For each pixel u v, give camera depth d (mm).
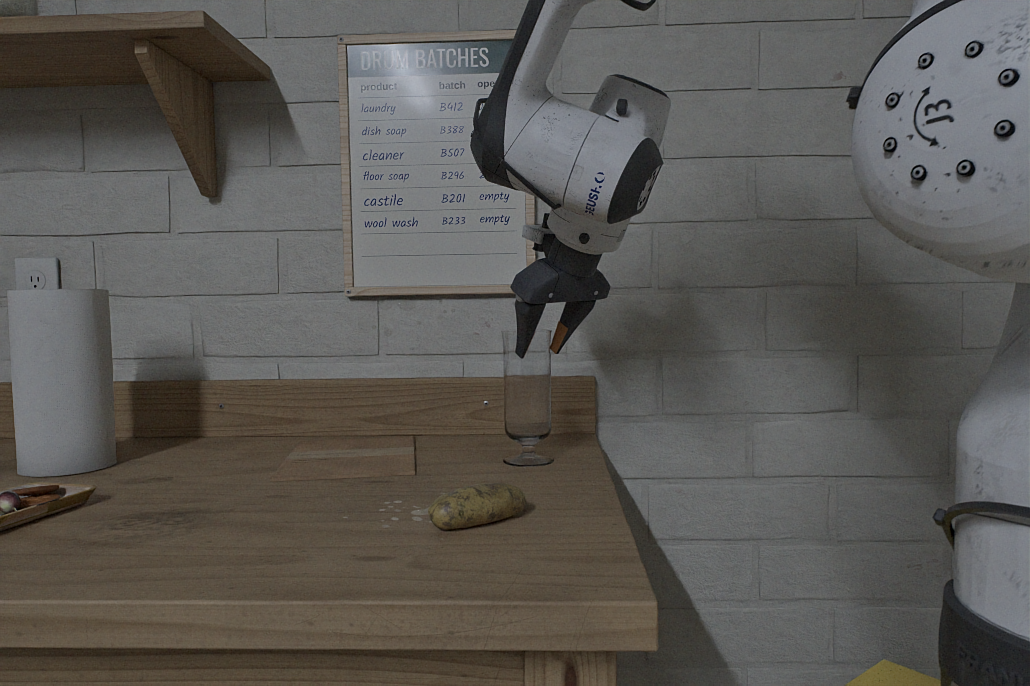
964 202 232
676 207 1119
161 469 925
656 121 729
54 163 1156
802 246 1114
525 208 1117
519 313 850
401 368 1151
